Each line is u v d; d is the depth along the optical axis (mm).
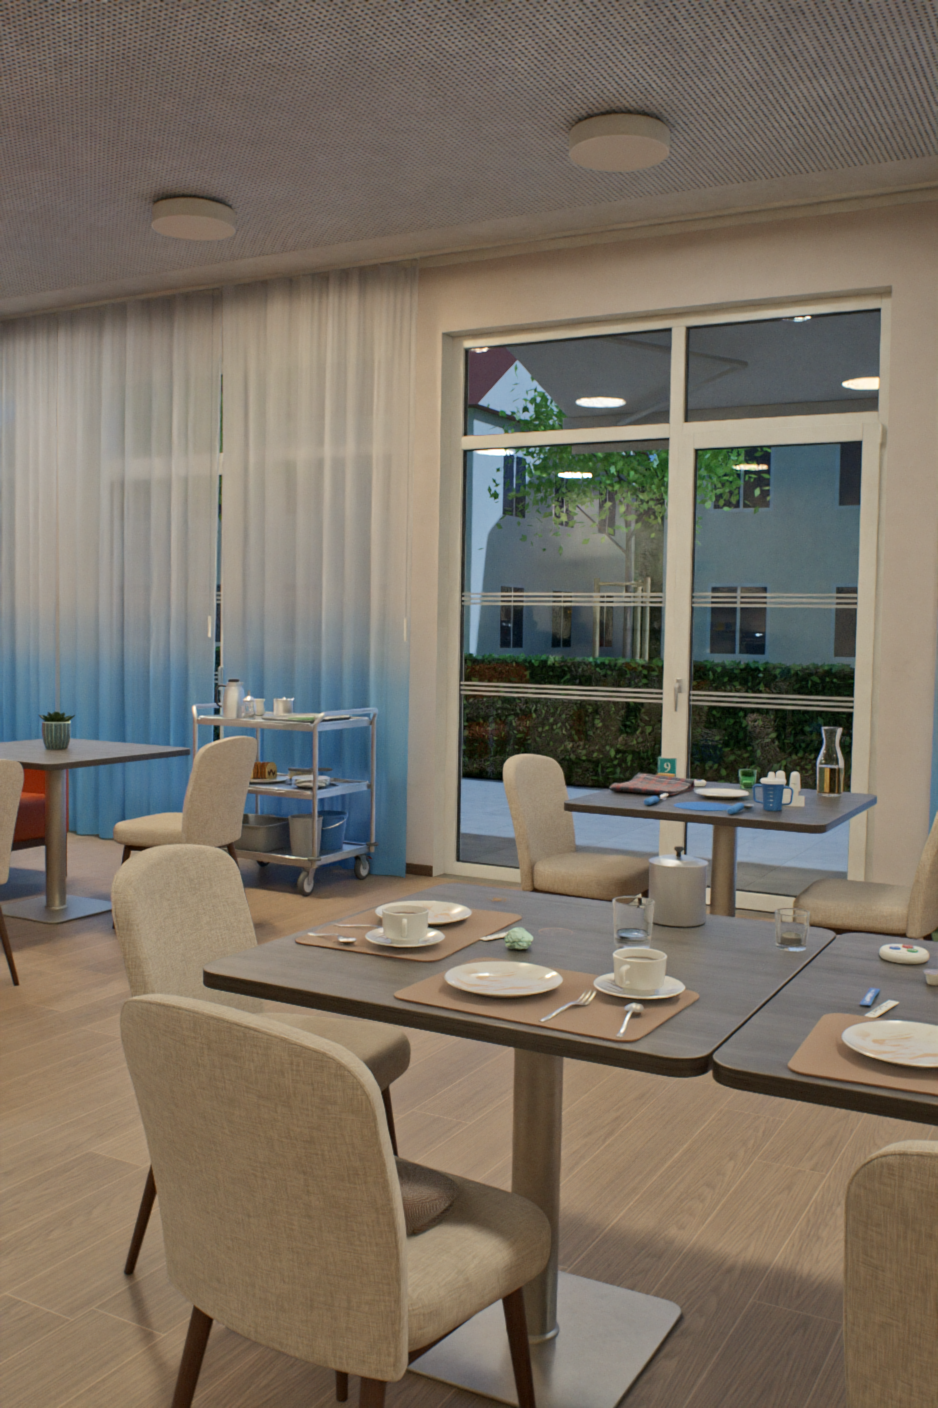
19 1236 2721
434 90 4575
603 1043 1803
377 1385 1628
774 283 5823
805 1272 2630
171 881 2696
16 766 4537
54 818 5806
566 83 4491
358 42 4196
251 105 4727
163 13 4001
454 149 5145
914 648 5600
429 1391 2194
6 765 4476
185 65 4394
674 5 3902
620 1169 3138
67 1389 2170
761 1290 2555
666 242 6061
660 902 2536
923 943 2417
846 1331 1341
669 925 2527
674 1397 2185
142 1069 1703
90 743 6148
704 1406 2159
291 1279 1621
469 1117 3463
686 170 5327
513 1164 2349
